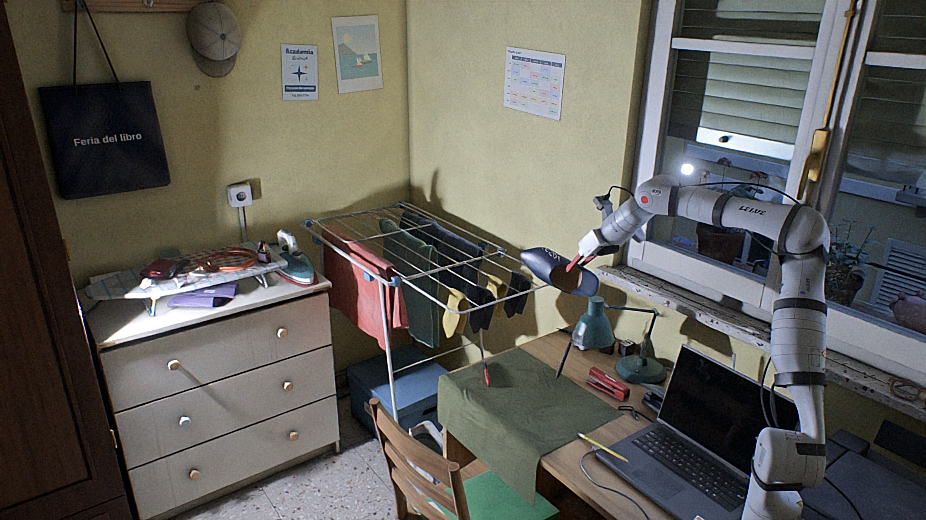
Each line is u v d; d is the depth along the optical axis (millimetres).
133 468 2143
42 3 1965
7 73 1499
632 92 1868
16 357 1697
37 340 1714
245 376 2284
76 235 2225
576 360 1992
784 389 1678
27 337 1697
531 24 2130
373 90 2734
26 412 1755
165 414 2147
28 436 1778
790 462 1089
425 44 2650
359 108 2721
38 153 1585
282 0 2391
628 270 2050
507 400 1787
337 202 2801
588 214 2112
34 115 2043
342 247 2469
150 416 2118
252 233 2611
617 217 1499
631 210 1463
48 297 1695
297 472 2568
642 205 1410
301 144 2616
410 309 2625
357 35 2609
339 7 2530
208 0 2203
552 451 1591
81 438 1865
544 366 1955
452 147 2658
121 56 2136
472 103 2483
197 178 2410
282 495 2449
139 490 2178
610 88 1922
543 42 2104
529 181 2314
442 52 2567
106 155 2162
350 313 2551
